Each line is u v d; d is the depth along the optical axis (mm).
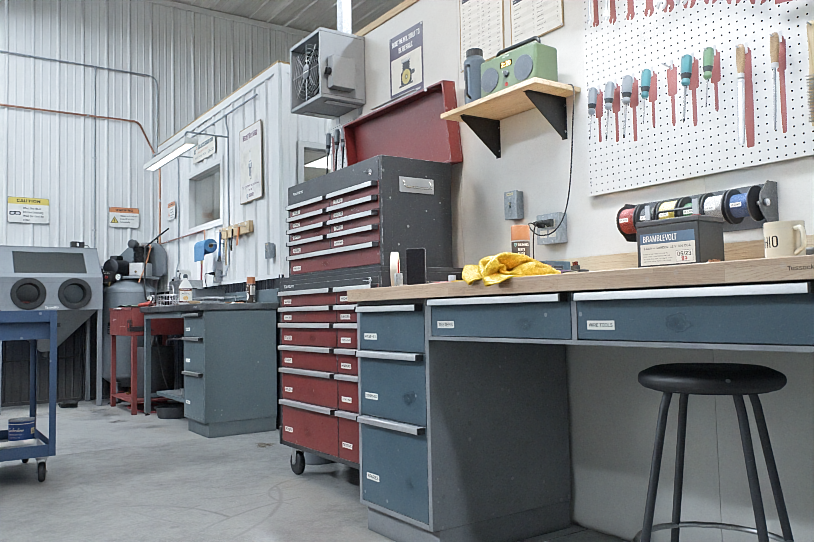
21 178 7087
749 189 2056
